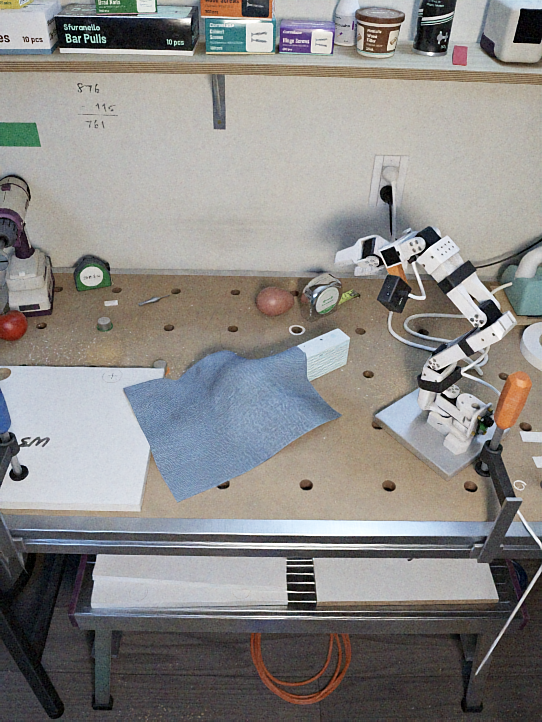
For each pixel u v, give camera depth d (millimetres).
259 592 1195
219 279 1367
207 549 905
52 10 971
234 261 1389
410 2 1044
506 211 1305
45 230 1336
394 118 1176
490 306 861
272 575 1204
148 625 1194
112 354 1167
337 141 1207
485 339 860
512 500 805
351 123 1183
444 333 1239
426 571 1236
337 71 955
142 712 1496
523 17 928
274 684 1555
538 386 1127
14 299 1220
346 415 1061
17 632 1202
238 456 985
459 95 1147
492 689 1553
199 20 1064
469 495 938
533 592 1759
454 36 1079
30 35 949
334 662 1600
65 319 1246
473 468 978
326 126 1187
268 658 1605
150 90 1142
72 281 1350
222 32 963
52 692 1416
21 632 1223
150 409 1031
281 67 952
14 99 1151
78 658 1591
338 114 1172
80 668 1572
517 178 1255
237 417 1017
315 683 1559
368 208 1302
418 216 1314
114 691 1531
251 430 1011
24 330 1178
